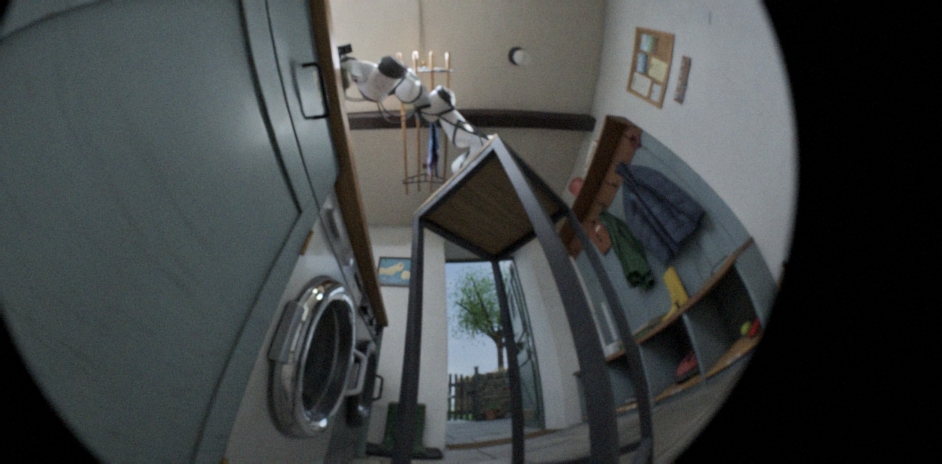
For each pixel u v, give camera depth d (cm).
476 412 264.4
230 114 24.2
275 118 32.9
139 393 6.1
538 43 145.1
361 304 90.4
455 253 254.0
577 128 165.4
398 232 260.7
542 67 154.8
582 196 163.1
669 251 65.8
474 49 157.8
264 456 16.7
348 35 163.5
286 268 34.5
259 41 27.1
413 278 55.2
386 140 211.5
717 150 38.9
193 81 18.1
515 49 149.9
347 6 150.6
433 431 91.9
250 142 28.3
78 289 5.3
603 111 146.4
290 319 34.6
